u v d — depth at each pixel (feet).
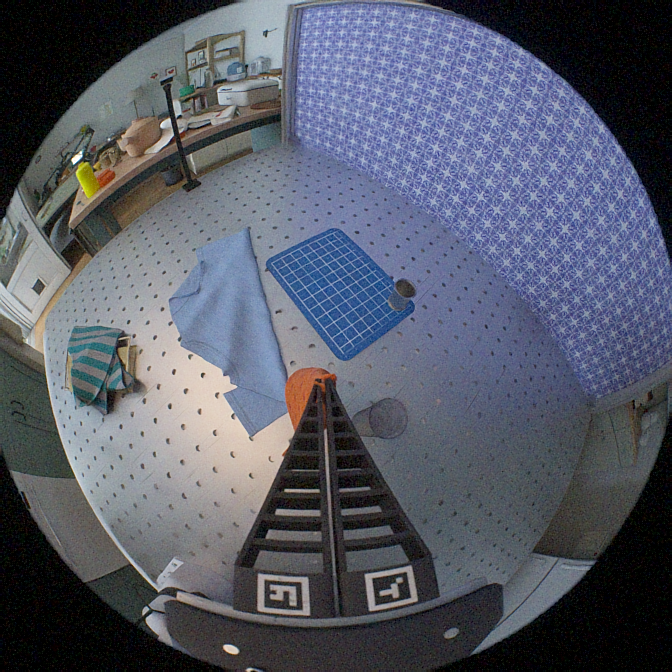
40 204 3.179
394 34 0.630
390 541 0.230
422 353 1.601
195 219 1.935
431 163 1.737
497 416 1.462
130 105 4.268
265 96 2.483
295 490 1.209
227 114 2.086
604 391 1.309
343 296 1.704
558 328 1.692
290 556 1.023
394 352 1.586
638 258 0.466
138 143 1.639
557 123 0.490
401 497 1.228
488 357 1.638
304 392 0.716
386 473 1.286
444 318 1.726
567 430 1.426
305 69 1.478
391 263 1.875
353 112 1.776
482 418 1.451
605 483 1.614
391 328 1.643
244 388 1.375
